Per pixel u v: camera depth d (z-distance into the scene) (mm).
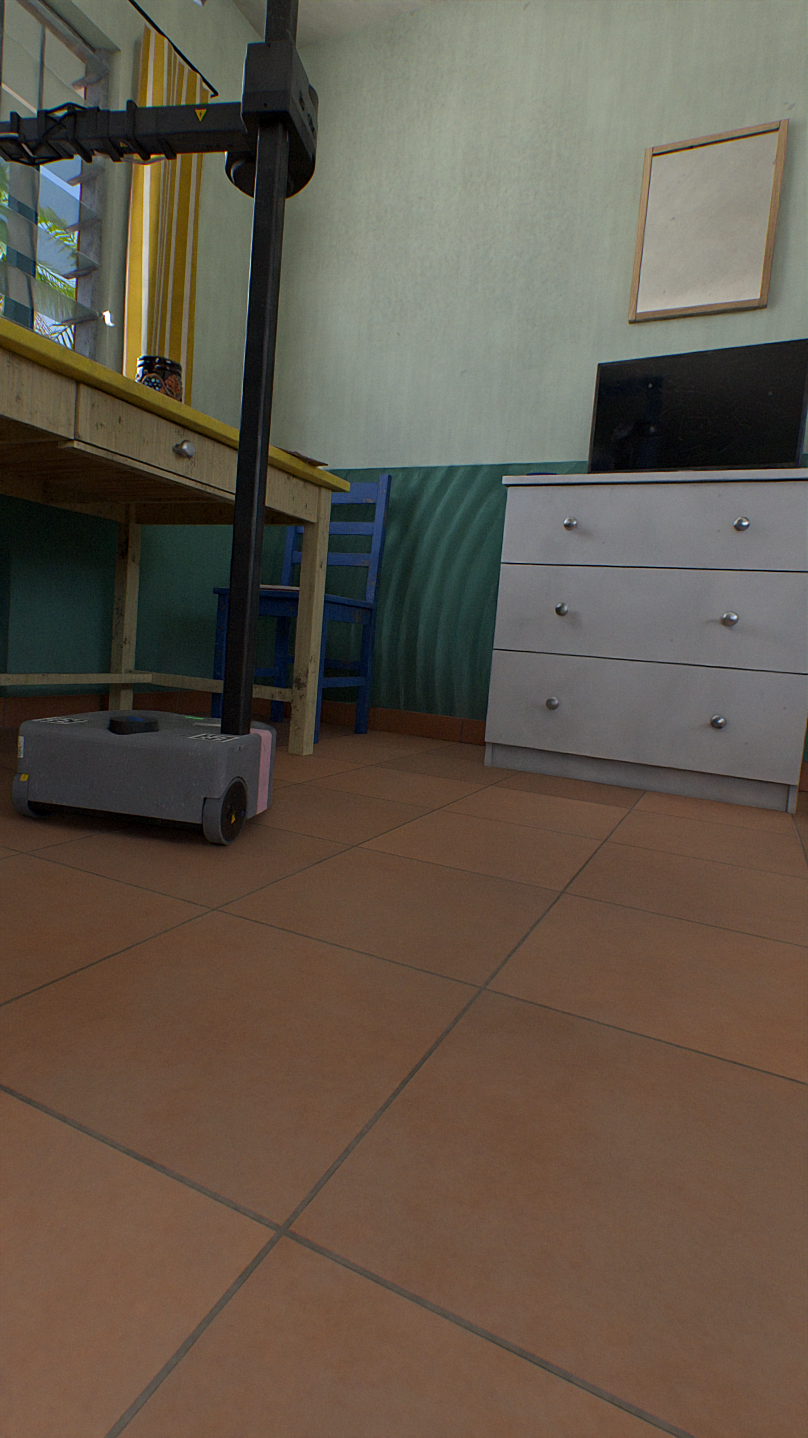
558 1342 340
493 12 2322
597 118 2195
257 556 1113
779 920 946
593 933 849
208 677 2722
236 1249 376
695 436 1939
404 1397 309
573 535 1854
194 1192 412
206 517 2059
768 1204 439
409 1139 470
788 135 1979
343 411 2612
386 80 2493
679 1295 371
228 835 1066
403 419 2510
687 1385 325
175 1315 338
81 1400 298
